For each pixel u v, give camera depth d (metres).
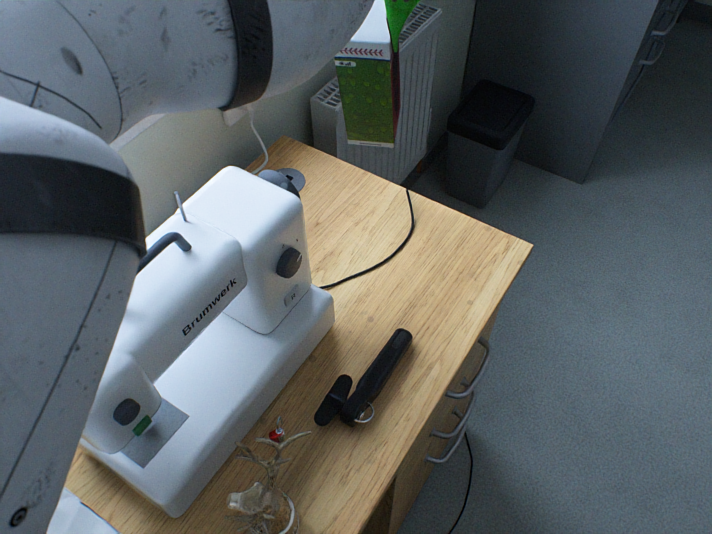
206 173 1.127
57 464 0.215
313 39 0.321
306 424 0.832
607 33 1.753
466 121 1.852
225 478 0.787
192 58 0.288
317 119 1.296
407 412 0.841
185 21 0.276
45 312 0.183
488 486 1.517
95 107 0.254
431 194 2.150
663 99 2.471
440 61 1.888
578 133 2.034
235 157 1.183
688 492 1.506
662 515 1.473
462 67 2.089
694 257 1.964
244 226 0.696
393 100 0.719
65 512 0.762
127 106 0.272
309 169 1.146
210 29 0.282
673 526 1.457
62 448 0.214
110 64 0.255
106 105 0.259
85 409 0.222
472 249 1.022
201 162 1.100
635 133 2.343
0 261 0.169
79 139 0.189
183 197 1.100
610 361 1.732
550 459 1.558
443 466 1.549
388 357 0.864
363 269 0.997
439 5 1.695
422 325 0.929
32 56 0.229
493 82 1.973
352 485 0.780
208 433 0.736
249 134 1.189
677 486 1.515
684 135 2.333
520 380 1.697
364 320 0.936
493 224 2.059
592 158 2.071
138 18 0.265
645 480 1.525
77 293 0.192
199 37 0.282
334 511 0.761
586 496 1.501
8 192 0.168
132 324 0.603
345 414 0.803
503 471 1.540
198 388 0.773
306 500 0.769
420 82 1.563
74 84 0.242
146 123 0.903
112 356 0.581
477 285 0.975
